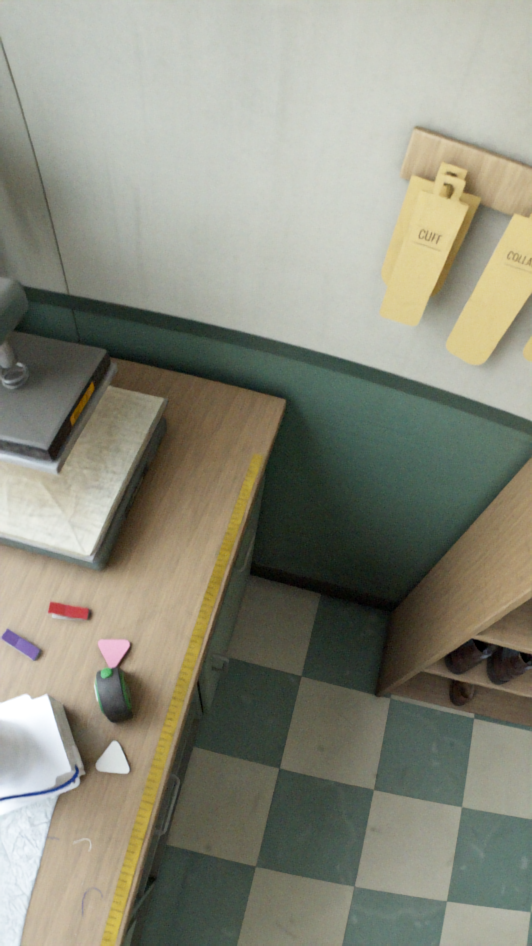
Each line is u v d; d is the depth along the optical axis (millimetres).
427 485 1158
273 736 1609
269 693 1660
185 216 682
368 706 1697
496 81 467
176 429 910
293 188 619
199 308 839
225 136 570
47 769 597
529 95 471
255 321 845
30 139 607
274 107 531
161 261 761
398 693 1626
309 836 1510
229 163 601
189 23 473
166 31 482
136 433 804
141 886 1043
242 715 1618
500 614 962
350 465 1156
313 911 1425
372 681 1732
